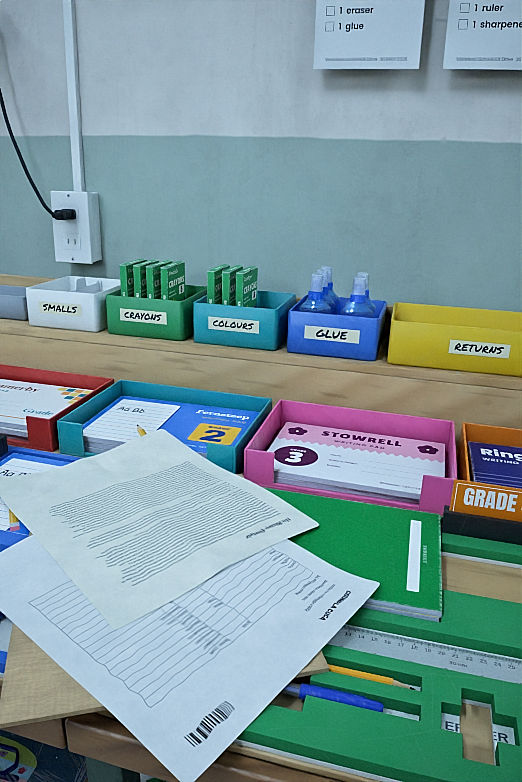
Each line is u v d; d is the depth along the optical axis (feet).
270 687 1.297
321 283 2.821
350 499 2.193
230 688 1.291
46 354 3.098
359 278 2.673
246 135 3.087
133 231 3.429
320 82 2.909
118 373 3.017
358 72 2.848
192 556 1.693
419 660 1.437
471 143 2.818
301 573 1.638
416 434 2.603
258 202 3.184
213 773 1.210
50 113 3.331
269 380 2.805
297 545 1.754
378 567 1.691
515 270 2.949
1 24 3.238
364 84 2.859
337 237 3.133
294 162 3.067
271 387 2.814
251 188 3.169
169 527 1.834
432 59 2.746
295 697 1.343
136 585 1.596
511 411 2.547
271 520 1.868
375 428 2.646
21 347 3.127
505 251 2.933
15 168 3.500
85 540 1.785
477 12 2.554
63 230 3.398
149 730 1.193
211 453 2.289
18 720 1.200
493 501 1.848
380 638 1.505
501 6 2.523
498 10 2.531
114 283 3.357
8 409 2.702
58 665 1.335
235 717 1.230
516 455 2.395
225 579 1.608
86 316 3.014
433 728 1.219
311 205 3.115
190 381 2.920
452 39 2.615
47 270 3.665
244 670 1.337
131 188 3.348
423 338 2.587
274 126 3.035
